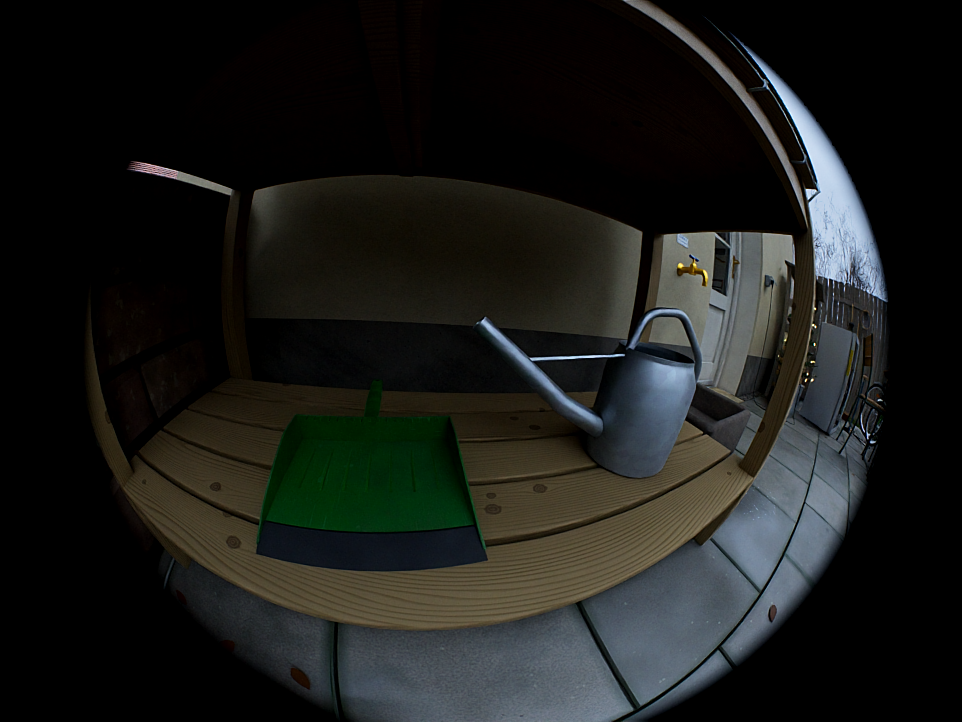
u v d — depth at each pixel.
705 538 0.301
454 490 0.275
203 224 0.269
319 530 0.171
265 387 0.424
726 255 1.216
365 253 0.569
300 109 0.144
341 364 0.639
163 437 0.145
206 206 0.243
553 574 0.170
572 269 0.701
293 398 0.413
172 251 0.192
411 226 0.575
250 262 0.481
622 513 0.244
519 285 0.683
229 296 0.370
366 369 0.660
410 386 0.703
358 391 0.498
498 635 0.202
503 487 0.293
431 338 0.676
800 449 0.490
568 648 0.166
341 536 0.174
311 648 0.093
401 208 0.554
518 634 0.203
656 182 0.451
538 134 0.390
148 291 0.139
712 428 0.490
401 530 0.204
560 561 0.185
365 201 0.525
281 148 0.221
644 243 0.592
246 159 0.201
